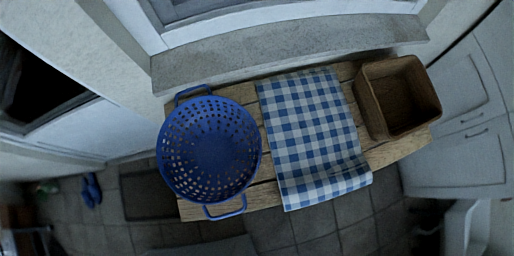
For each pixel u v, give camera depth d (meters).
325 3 0.342
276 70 0.487
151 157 1.262
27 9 0.110
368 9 0.365
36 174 0.990
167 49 0.383
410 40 0.365
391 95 0.429
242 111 0.375
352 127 0.417
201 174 0.405
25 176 0.982
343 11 0.370
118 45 0.263
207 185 0.389
